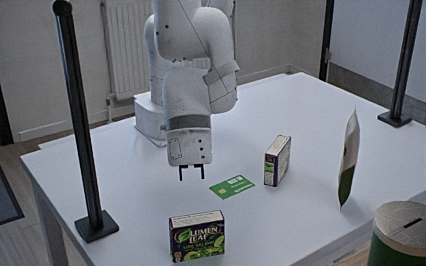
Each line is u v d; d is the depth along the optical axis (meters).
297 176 1.027
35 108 2.809
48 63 2.743
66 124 2.938
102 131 1.207
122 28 2.790
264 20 3.431
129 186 0.998
